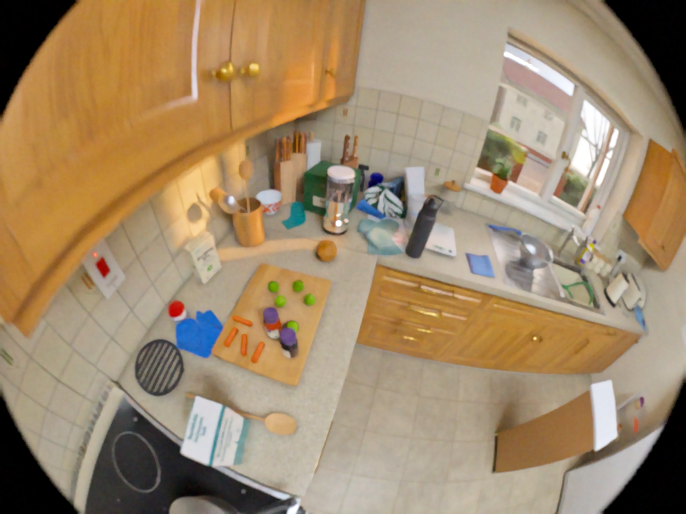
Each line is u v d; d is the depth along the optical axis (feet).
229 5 0.589
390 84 3.205
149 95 0.550
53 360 0.594
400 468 3.162
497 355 3.968
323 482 2.908
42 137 0.166
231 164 2.676
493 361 4.173
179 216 2.066
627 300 2.537
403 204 4.068
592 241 3.156
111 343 1.306
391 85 3.213
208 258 2.340
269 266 2.604
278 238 3.076
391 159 4.085
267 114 1.433
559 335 3.158
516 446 2.585
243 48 0.888
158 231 1.812
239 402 1.564
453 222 3.853
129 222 1.429
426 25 2.290
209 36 0.634
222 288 2.387
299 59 1.493
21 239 0.172
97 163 0.444
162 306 2.028
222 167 2.529
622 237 2.792
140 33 0.315
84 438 0.602
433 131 3.514
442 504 2.407
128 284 1.523
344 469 3.147
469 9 1.792
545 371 4.017
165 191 1.770
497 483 2.500
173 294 2.191
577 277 3.420
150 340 1.758
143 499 0.565
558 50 1.496
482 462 3.018
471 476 2.809
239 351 1.837
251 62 0.930
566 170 3.157
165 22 0.377
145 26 0.310
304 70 1.663
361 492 2.776
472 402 4.182
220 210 2.752
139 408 1.240
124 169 0.579
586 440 1.098
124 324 1.487
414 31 2.432
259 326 2.050
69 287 0.859
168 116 0.690
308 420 1.547
